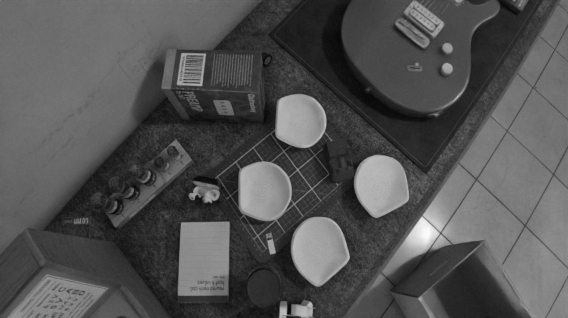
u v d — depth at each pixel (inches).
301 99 29.81
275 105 30.97
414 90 28.81
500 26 32.57
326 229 27.31
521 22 32.68
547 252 56.93
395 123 30.14
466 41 29.28
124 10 21.52
